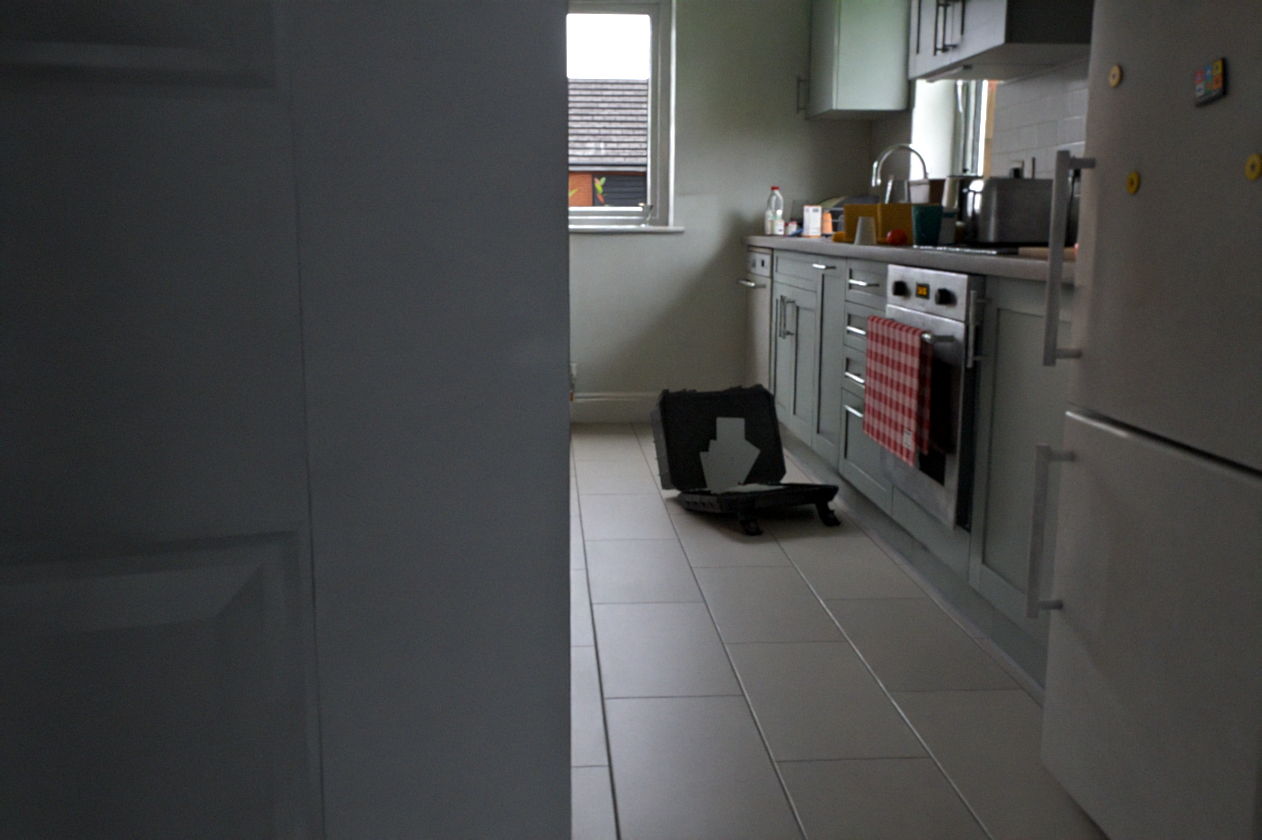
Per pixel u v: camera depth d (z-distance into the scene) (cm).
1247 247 141.3
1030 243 320.3
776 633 277.5
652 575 322.4
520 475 51.1
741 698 239.8
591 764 210.6
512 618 52.1
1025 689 245.0
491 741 52.8
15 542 44.9
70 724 46.9
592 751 215.7
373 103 46.5
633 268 552.6
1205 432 150.6
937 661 260.3
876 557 340.4
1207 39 149.5
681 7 533.0
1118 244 173.0
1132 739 170.0
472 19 47.2
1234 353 144.1
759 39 537.8
